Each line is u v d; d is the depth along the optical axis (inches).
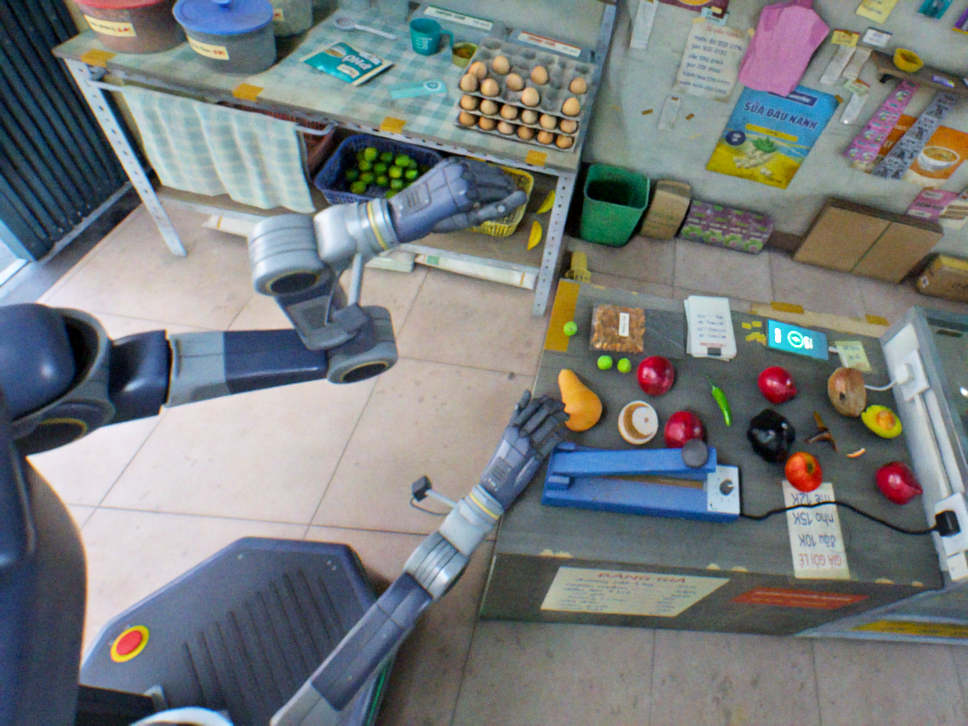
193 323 61.62
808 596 41.25
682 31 69.74
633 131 81.12
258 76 51.00
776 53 69.74
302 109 50.23
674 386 42.73
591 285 46.94
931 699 57.94
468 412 63.86
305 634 40.74
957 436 41.69
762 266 94.81
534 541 32.91
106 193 68.62
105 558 46.89
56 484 49.15
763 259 96.07
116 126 52.49
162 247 66.40
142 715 33.76
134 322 59.92
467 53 61.25
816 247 95.40
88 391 21.93
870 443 44.46
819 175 87.05
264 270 20.83
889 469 40.95
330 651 40.52
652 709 50.74
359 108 52.04
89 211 65.78
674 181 87.33
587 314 44.85
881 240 93.71
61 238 63.00
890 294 99.68
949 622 48.70
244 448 55.10
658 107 78.04
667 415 40.92
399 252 73.06
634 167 86.15
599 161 85.32
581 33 70.04
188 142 50.57
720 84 75.11
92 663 36.82
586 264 82.98
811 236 93.43
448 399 64.19
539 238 69.22
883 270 99.37
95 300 60.26
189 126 49.60
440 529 30.64
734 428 41.81
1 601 14.86
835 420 44.97
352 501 54.76
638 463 32.79
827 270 99.06
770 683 54.74
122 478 50.77
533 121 53.43
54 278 60.53
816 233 92.87
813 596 41.23
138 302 61.42
